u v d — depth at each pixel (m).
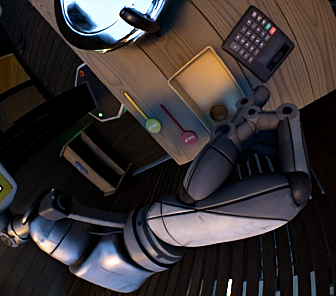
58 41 0.951
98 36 0.144
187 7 0.171
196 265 0.484
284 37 0.142
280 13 0.124
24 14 0.687
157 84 0.284
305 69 0.165
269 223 0.051
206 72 0.240
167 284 0.486
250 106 0.094
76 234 0.089
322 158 0.364
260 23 0.144
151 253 0.084
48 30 0.865
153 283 0.514
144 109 0.332
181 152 0.387
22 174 0.930
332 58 0.119
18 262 0.535
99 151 1.529
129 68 0.274
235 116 0.101
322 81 0.158
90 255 0.087
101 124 1.527
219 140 0.089
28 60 1.143
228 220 0.060
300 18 0.110
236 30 0.167
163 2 0.120
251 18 0.145
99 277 0.084
